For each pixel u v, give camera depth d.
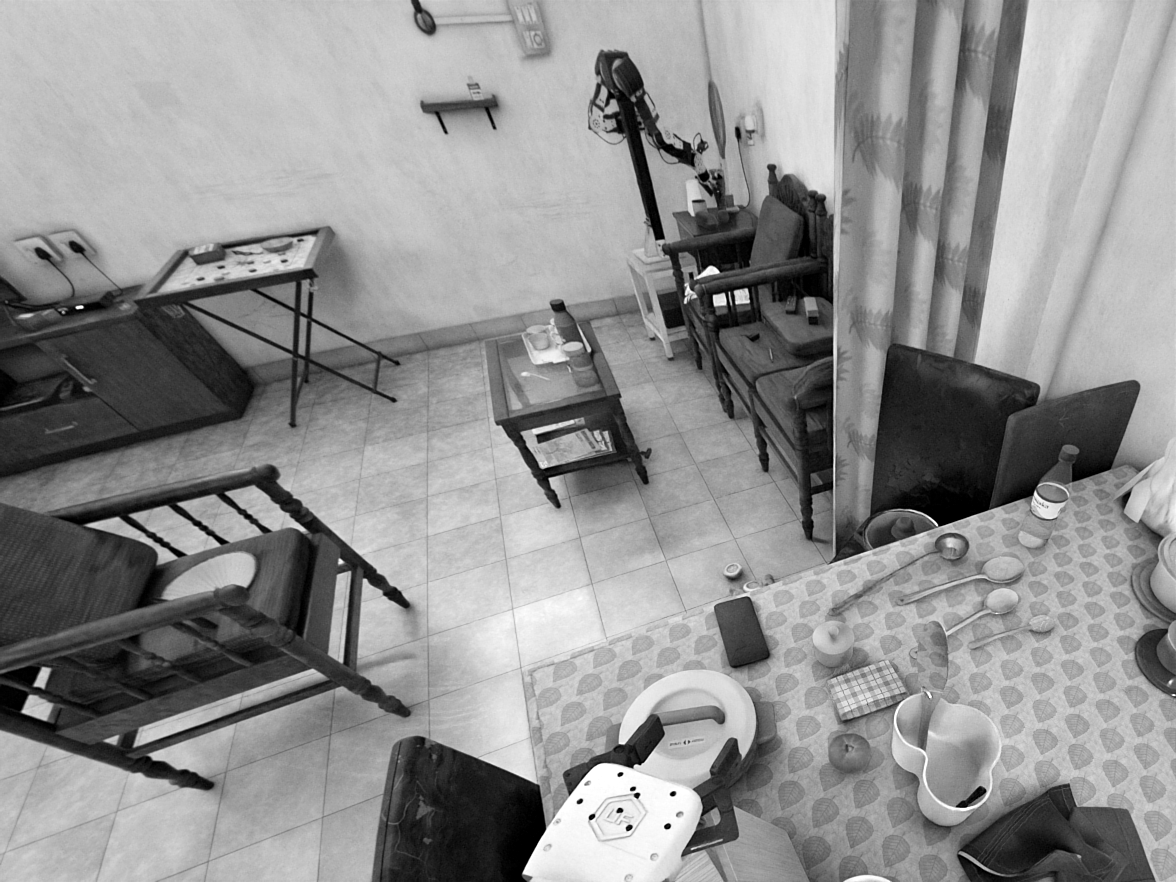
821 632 0.819
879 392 1.345
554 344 2.112
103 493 2.159
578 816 0.353
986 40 0.855
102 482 2.204
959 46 0.888
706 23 2.441
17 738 1.472
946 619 0.909
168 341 2.186
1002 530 1.052
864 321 1.206
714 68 2.560
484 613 1.819
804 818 0.696
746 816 0.533
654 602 1.872
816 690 0.815
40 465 2.259
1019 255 1.204
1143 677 0.849
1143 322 1.099
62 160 1.870
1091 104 0.918
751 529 2.117
